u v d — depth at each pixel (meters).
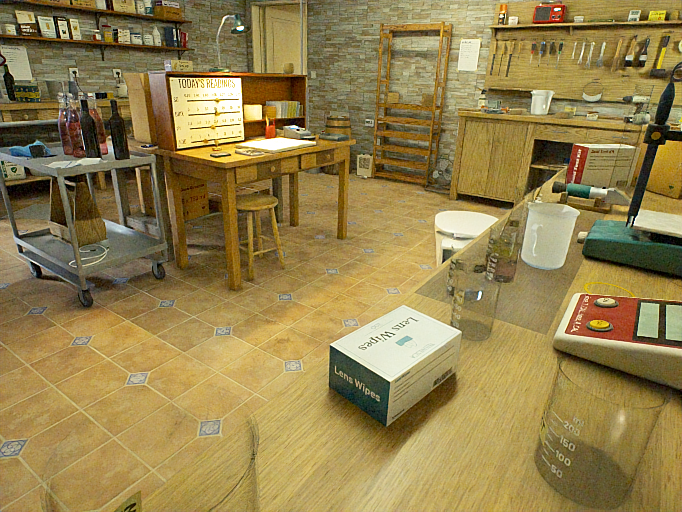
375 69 5.223
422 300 0.608
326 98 5.738
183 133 2.455
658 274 0.717
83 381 1.771
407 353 0.406
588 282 0.680
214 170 2.338
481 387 0.441
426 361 0.405
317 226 3.639
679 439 0.385
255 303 2.408
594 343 0.471
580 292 0.647
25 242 2.469
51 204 2.556
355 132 5.642
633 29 3.728
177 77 2.503
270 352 1.994
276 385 1.787
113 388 1.739
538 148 4.338
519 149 4.038
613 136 3.568
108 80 4.814
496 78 4.457
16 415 1.589
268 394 1.736
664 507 0.323
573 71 4.063
